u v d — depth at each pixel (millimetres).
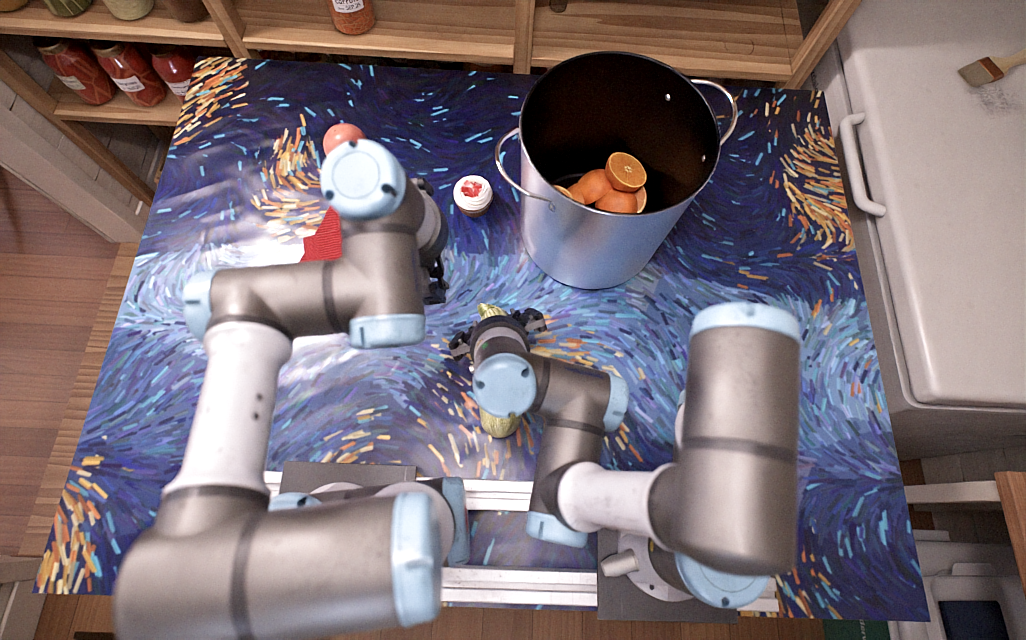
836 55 1167
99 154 1519
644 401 812
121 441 763
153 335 818
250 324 389
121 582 281
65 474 1553
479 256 884
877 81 1055
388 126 966
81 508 732
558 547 738
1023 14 1133
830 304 879
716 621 672
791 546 318
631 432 795
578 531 495
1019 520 889
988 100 1049
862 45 1087
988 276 915
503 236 899
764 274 893
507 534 741
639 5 1196
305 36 1129
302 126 959
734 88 1026
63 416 1612
